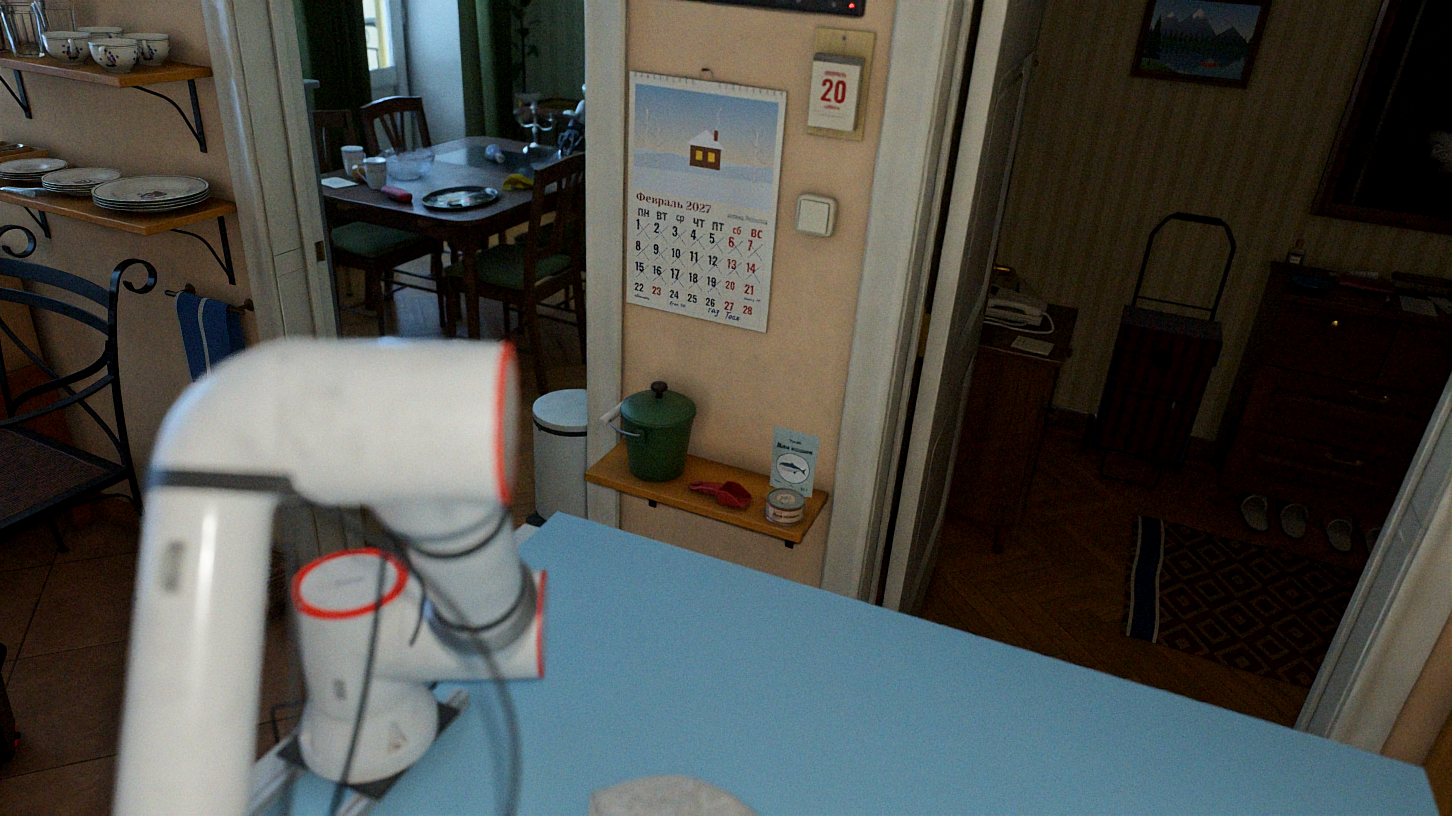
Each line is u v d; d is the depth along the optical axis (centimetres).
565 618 132.5
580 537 149.9
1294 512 347.1
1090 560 313.4
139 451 278.5
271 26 208.6
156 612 60.7
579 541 149.0
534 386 401.5
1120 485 358.8
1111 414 350.2
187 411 62.6
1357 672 160.9
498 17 587.9
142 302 250.9
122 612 261.2
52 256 258.4
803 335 177.6
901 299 165.9
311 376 62.7
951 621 280.8
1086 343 381.9
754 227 172.2
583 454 288.6
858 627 134.8
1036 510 339.0
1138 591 298.6
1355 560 323.5
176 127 220.7
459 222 352.7
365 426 62.3
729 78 163.8
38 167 229.4
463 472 64.0
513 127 620.3
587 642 128.4
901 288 164.9
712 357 187.4
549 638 128.6
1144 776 113.8
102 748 219.9
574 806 104.7
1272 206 337.1
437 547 75.7
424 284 500.3
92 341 266.4
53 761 215.8
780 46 158.2
